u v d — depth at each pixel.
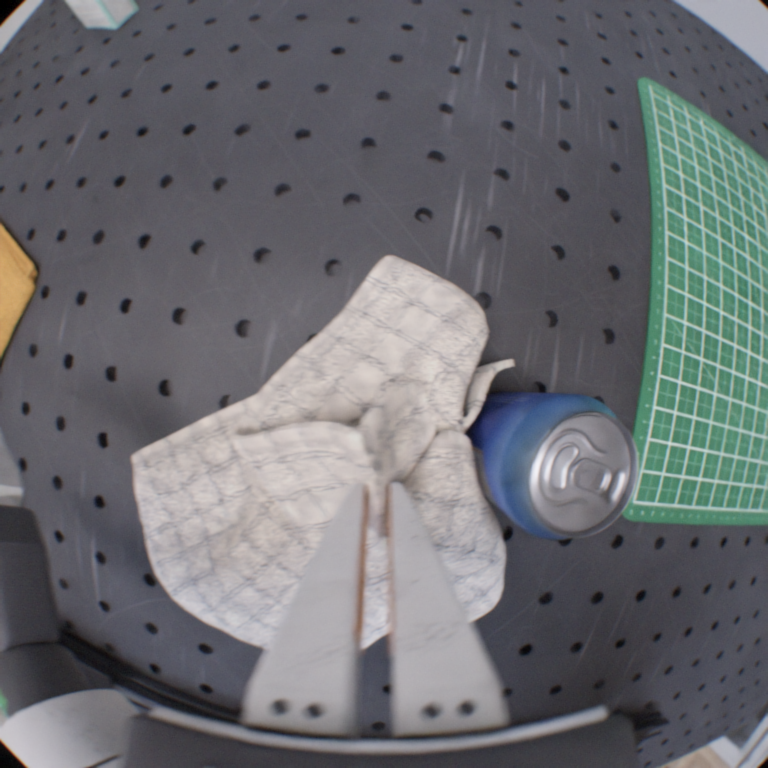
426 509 0.174
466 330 0.220
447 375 0.206
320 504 0.199
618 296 0.277
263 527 0.220
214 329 0.260
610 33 0.285
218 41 0.261
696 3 0.276
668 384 0.276
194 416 0.258
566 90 0.278
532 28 0.278
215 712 0.243
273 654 0.089
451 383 0.205
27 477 0.247
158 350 0.257
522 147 0.274
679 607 0.280
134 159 0.256
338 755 0.058
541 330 0.273
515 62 0.276
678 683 0.281
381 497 0.156
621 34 0.286
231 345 0.261
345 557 0.126
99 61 0.252
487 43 0.275
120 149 0.255
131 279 0.256
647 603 0.277
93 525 0.251
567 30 0.281
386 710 0.263
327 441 0.165
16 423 0.247
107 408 0.254
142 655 0.251
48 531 0.248
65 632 0.245
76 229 0.253
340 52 0.275
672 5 0.298
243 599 0.221
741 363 0.282
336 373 0.220
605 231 0.277
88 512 0.251
